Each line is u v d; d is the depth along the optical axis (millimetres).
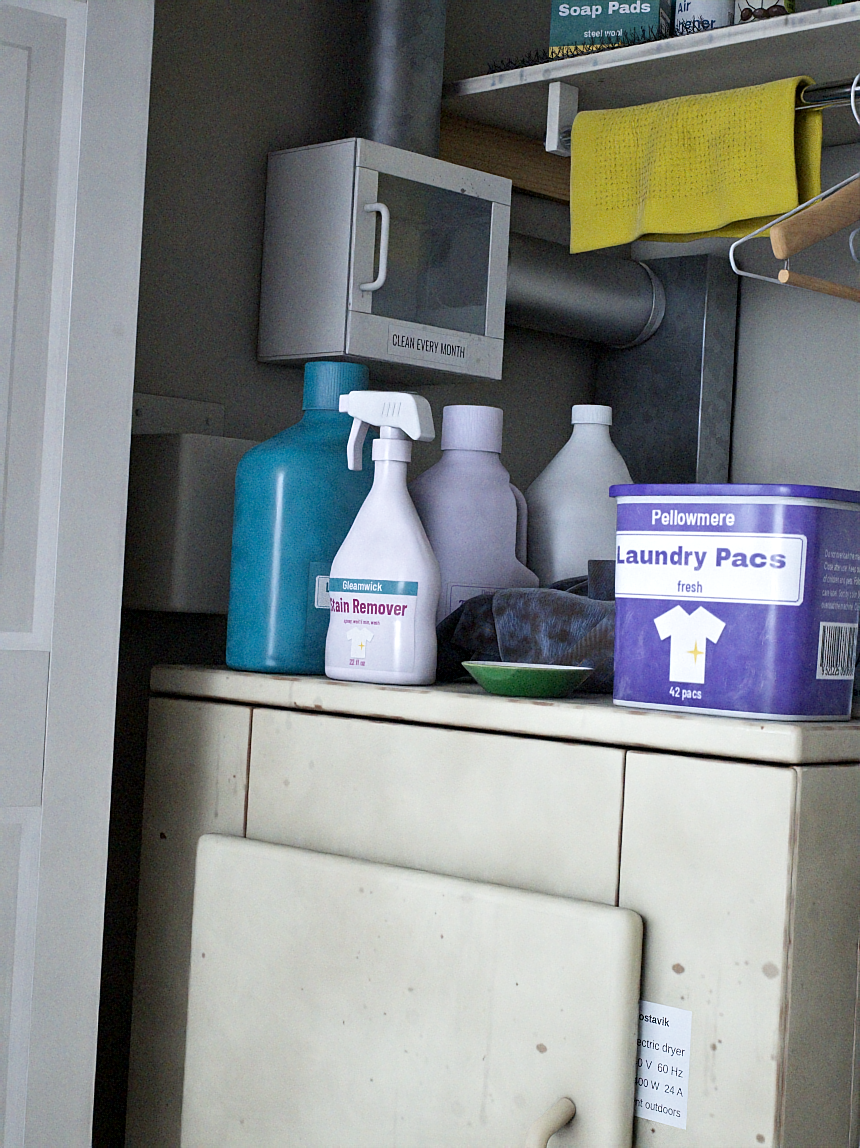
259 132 2113
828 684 1473
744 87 1961
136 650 2017
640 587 1531
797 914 1408
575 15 2311
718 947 1441
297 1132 1694
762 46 1954
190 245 2052
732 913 1434
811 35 1908
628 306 2371
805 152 1940
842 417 2323
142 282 2010
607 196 2058
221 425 2083
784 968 1403
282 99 2134
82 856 1701
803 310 2368
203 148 2060
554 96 2124
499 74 2165
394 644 1713
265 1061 1726
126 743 2011
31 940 1676
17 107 1656
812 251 2363
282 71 2133
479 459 2020
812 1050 1425
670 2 2330
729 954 1434
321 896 1687
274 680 1792
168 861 1883
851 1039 1461
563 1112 1476
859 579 1497
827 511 1460
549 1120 1468
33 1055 1677
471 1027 1561
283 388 2146
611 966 1468
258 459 1833
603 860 1518
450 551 1977
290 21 2139
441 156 2279
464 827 1620
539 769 1567
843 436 2321
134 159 1718
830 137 2305
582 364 2493
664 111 2015
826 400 2339
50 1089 1687
